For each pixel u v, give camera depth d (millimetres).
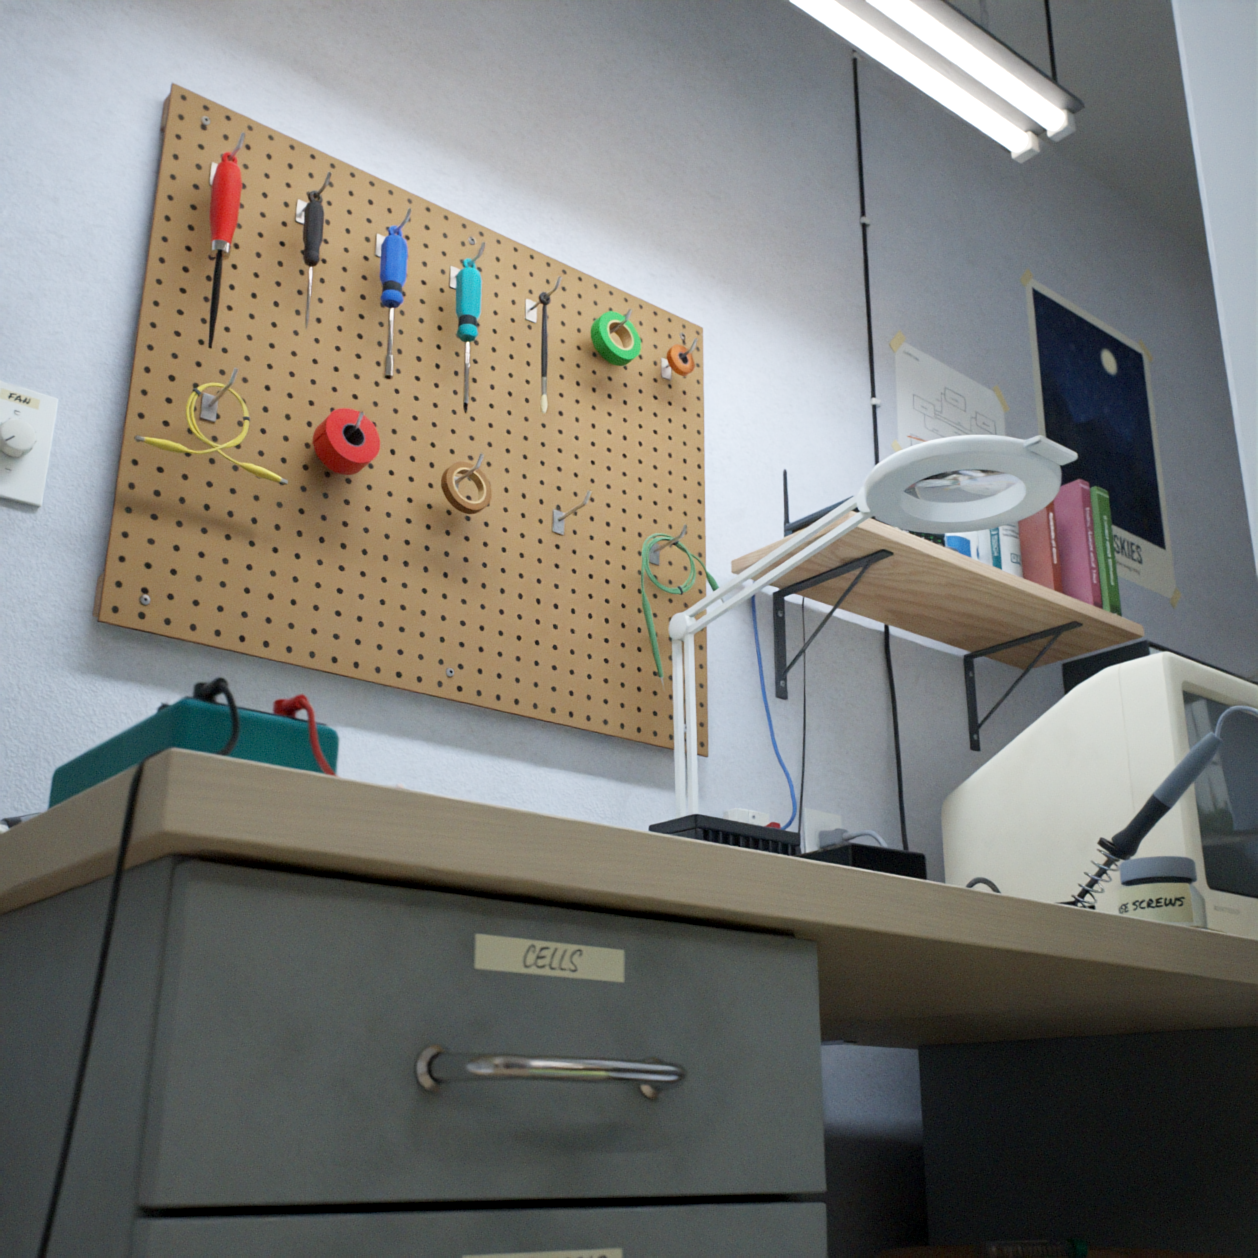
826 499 2081
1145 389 2799
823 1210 770
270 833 598
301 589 1464
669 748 1733
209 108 1542
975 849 1823
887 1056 1868
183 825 575
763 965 787
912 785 2041
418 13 1807
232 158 1502
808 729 1931
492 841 668
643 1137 707
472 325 1642
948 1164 1689
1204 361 3003
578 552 1718
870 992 1152
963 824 1852
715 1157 732
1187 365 2947
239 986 596
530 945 693
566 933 708
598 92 1989
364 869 646
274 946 610
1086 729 1675
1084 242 2796
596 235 1913
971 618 2045
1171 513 2740
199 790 583
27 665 1290
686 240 2029
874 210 2354
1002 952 906
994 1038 1637
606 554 1746
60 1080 655
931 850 2031
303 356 1538
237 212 1479
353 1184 606
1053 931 926
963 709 2163
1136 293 2882
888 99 2469
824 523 1574
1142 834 1294
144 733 649
